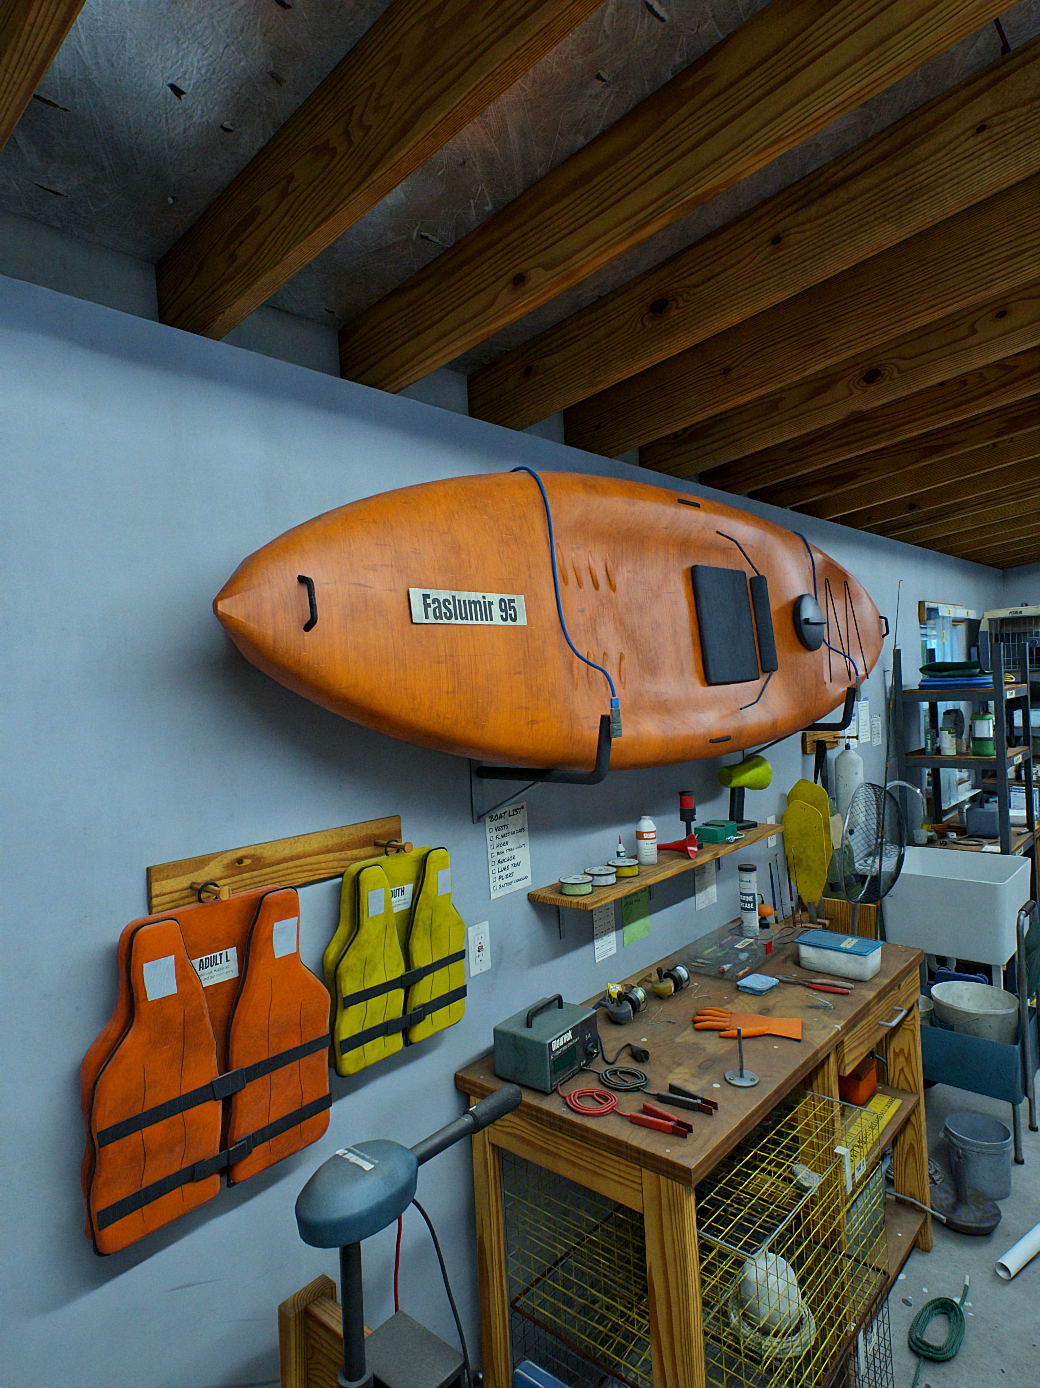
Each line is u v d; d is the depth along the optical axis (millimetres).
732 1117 1625
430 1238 1805
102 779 1309
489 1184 1809
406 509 1463
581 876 2069
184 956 1279
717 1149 1539
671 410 2213
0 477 1214
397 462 1780
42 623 1250
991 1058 2919
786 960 2463
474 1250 1904
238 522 1494
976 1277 2425
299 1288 1560
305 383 1609
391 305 1720
